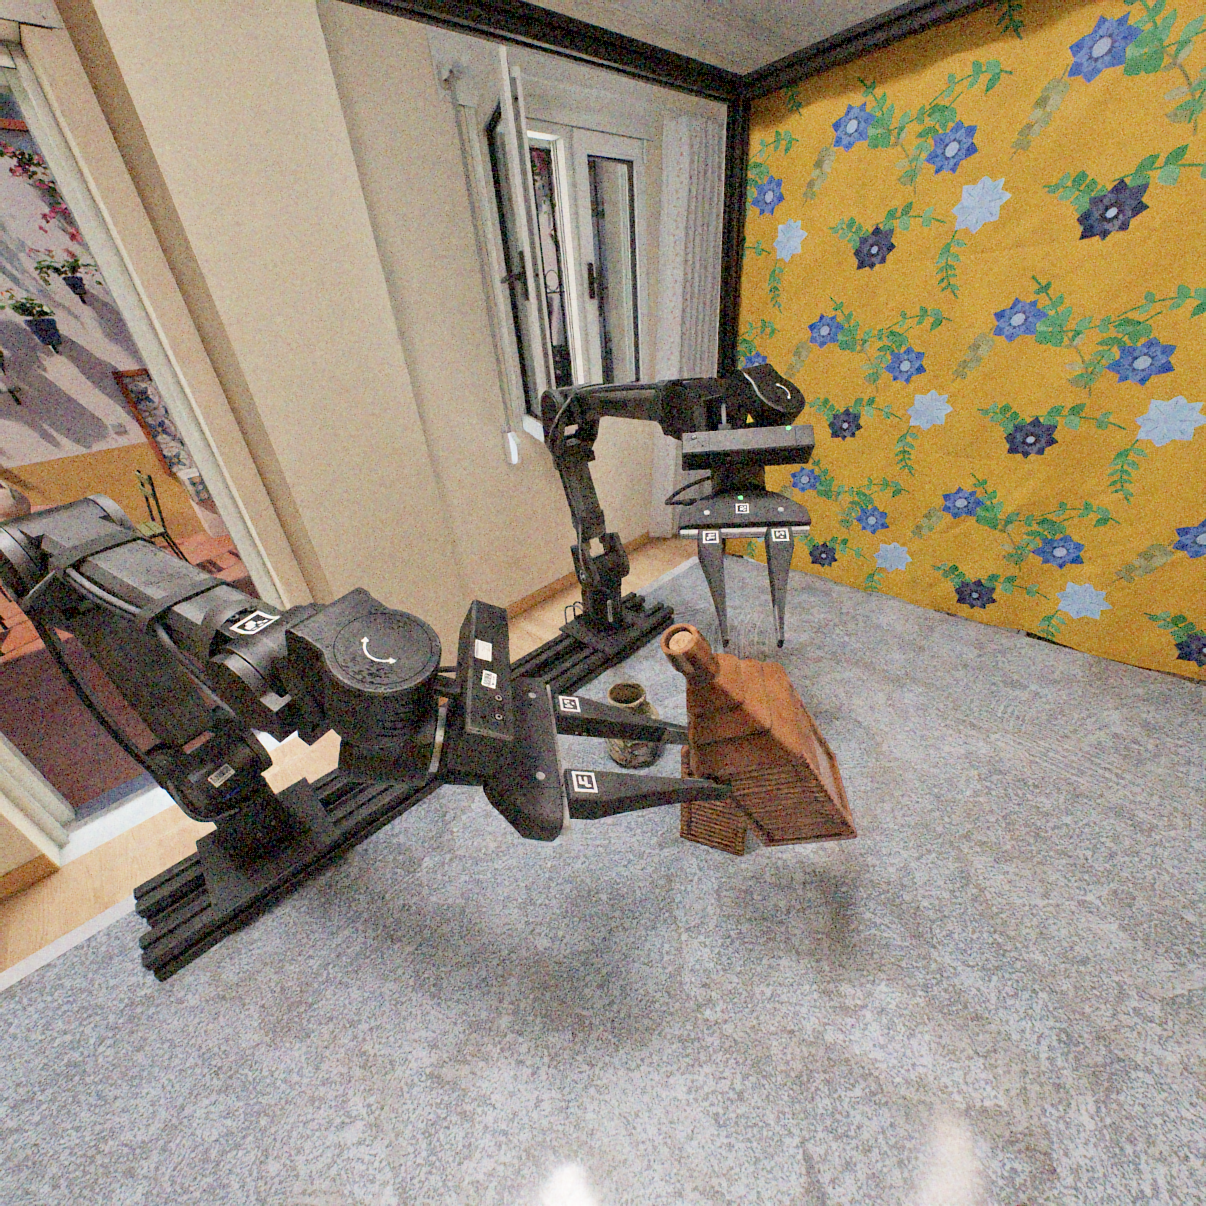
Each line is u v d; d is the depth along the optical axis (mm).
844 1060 425
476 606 335
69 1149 426
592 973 500
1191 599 719
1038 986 455
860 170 796
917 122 727
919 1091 404
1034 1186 357
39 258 3701
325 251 1443
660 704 827
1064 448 752
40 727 2432
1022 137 663
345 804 665
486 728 246
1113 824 576
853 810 625
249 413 1527
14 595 387
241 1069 462
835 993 466
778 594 455
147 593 336
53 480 4094
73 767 2161
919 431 884
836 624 970
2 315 3661
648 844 614
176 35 1126
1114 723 700
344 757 287
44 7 1190
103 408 4171
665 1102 414
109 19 1055
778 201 894
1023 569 852
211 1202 391
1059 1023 431
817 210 852
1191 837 555
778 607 448
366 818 649
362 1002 499
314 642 247
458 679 284
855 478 993
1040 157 656
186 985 529
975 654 854
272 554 1900
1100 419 717
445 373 2163
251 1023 493
